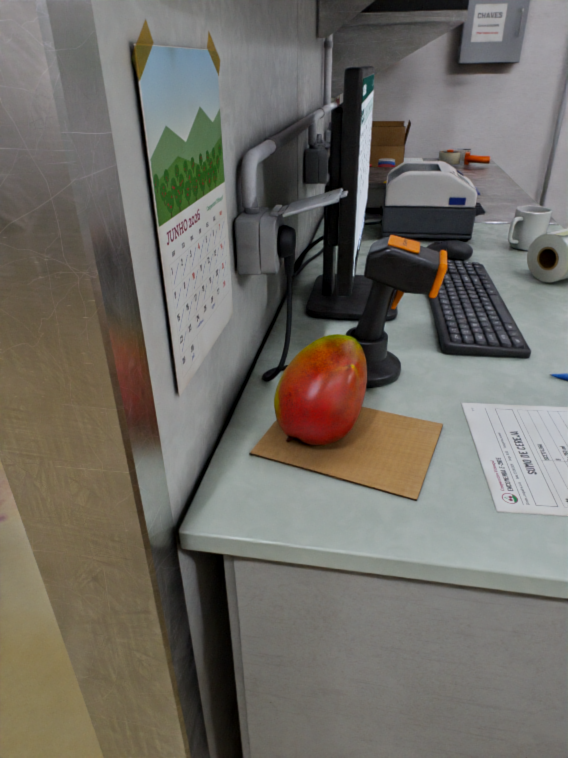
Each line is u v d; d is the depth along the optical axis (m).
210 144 0.570
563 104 2.475
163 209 0.461
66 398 0.413
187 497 0.599
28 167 0.328
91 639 0.572
